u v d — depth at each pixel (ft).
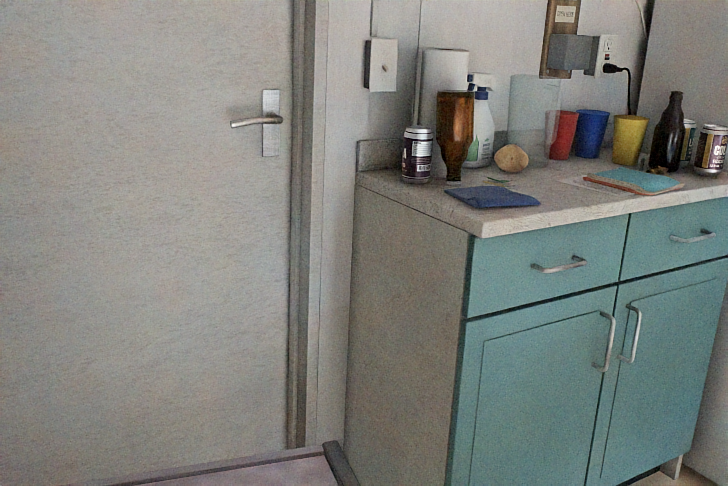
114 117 4.705
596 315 5.328
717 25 6.115
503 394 5.011
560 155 6.228
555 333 5.128
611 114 6.920
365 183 5.414
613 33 6.614
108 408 5.271
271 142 5.343
